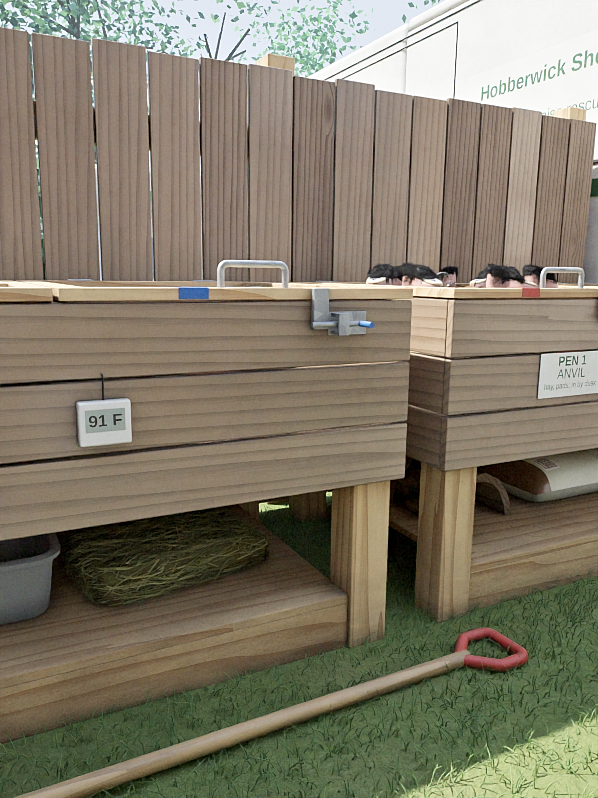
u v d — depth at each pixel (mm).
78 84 1701
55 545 1274
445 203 2288
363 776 1030
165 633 1212
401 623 1484
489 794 997
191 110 1842
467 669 1314
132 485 1084
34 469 1009
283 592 1373
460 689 1250
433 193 2258
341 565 1384
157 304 1051
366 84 2072
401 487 1897
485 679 1275
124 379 1053
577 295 1477
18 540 1497
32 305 968
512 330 1406
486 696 1223
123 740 1088
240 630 1262
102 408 1020
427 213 2261
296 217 2042
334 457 1255
